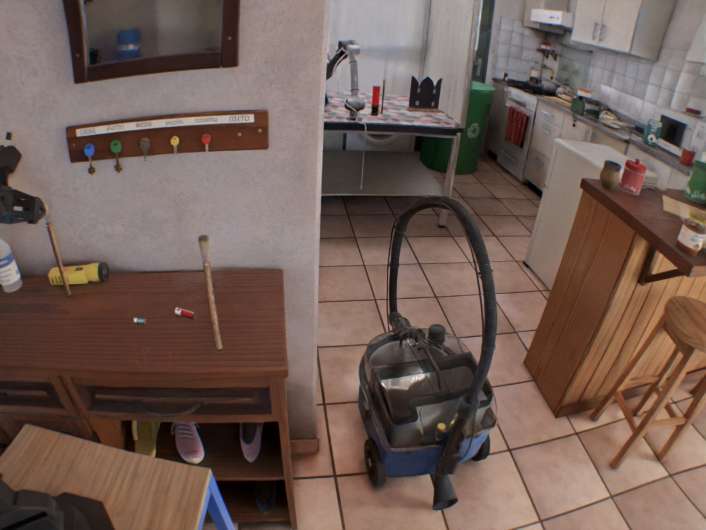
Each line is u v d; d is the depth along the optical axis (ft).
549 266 7.977
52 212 2.830
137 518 2.051
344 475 4.634
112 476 2.257
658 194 4.773
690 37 7.611
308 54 2.607
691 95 7.757
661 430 5.076
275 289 3.163
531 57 13.688
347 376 5.986
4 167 1.922
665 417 5.281
